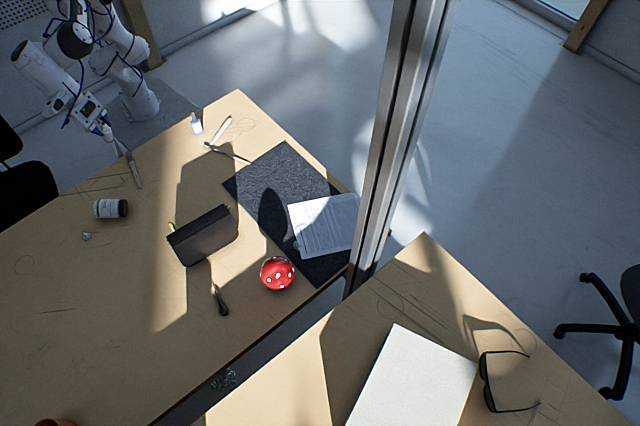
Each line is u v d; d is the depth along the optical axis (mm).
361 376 991
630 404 1728
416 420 846
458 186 2367
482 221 2243
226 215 1232
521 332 1039
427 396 872
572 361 1834
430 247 1174
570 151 2508
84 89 2742
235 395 968
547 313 1961
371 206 904
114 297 1242
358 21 3212
